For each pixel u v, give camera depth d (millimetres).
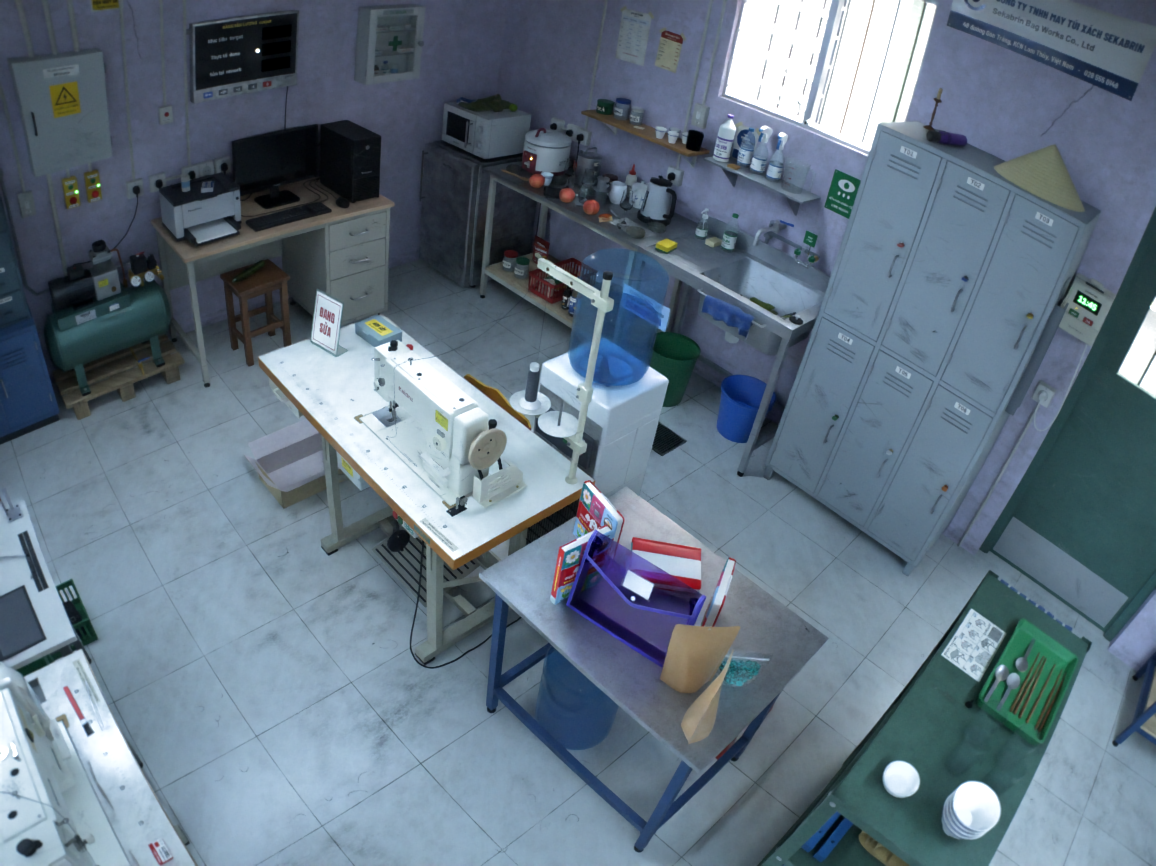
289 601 2705
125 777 1329
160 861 1199
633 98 3966
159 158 3297
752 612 2086
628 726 2527
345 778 2188
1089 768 2490
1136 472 2803
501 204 4549
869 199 2798
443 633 2666
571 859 2099
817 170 3380
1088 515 3044
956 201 2541
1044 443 3091
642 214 3873
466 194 4352
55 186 2933
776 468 3638
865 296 2974
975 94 2691
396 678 2533
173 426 3346
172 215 3194
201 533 2874
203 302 3961
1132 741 2605
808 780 2420
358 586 2826
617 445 2501
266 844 1939
